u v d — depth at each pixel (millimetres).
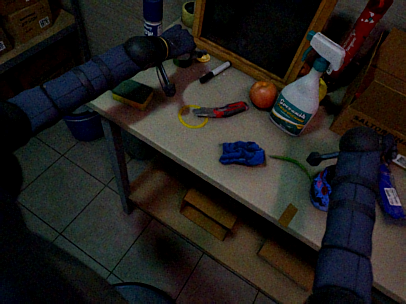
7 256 129
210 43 926
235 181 692
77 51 1782
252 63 896
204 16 895
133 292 1095
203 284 1391
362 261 407
